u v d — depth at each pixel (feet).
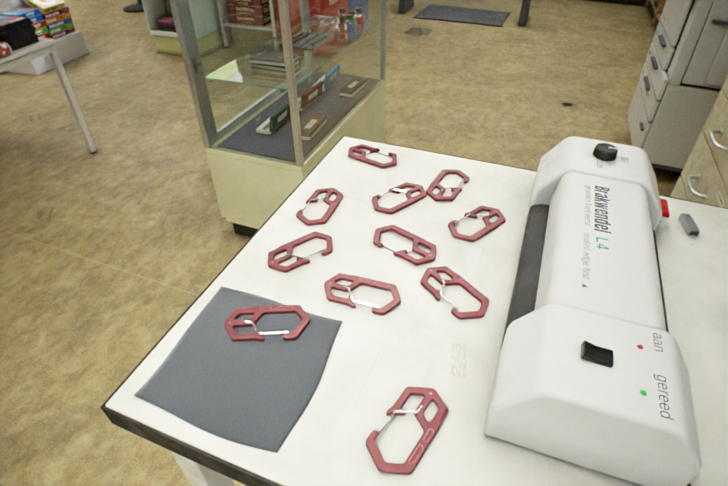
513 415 1.210
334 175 2.429
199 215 7.002
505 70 11.613
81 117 8.091
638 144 7.408
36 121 9.656
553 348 1.209
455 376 1.493
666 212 1.967
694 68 6.418
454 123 9.311
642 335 1.234
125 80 11.369
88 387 4.723
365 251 1.966
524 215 2.151
